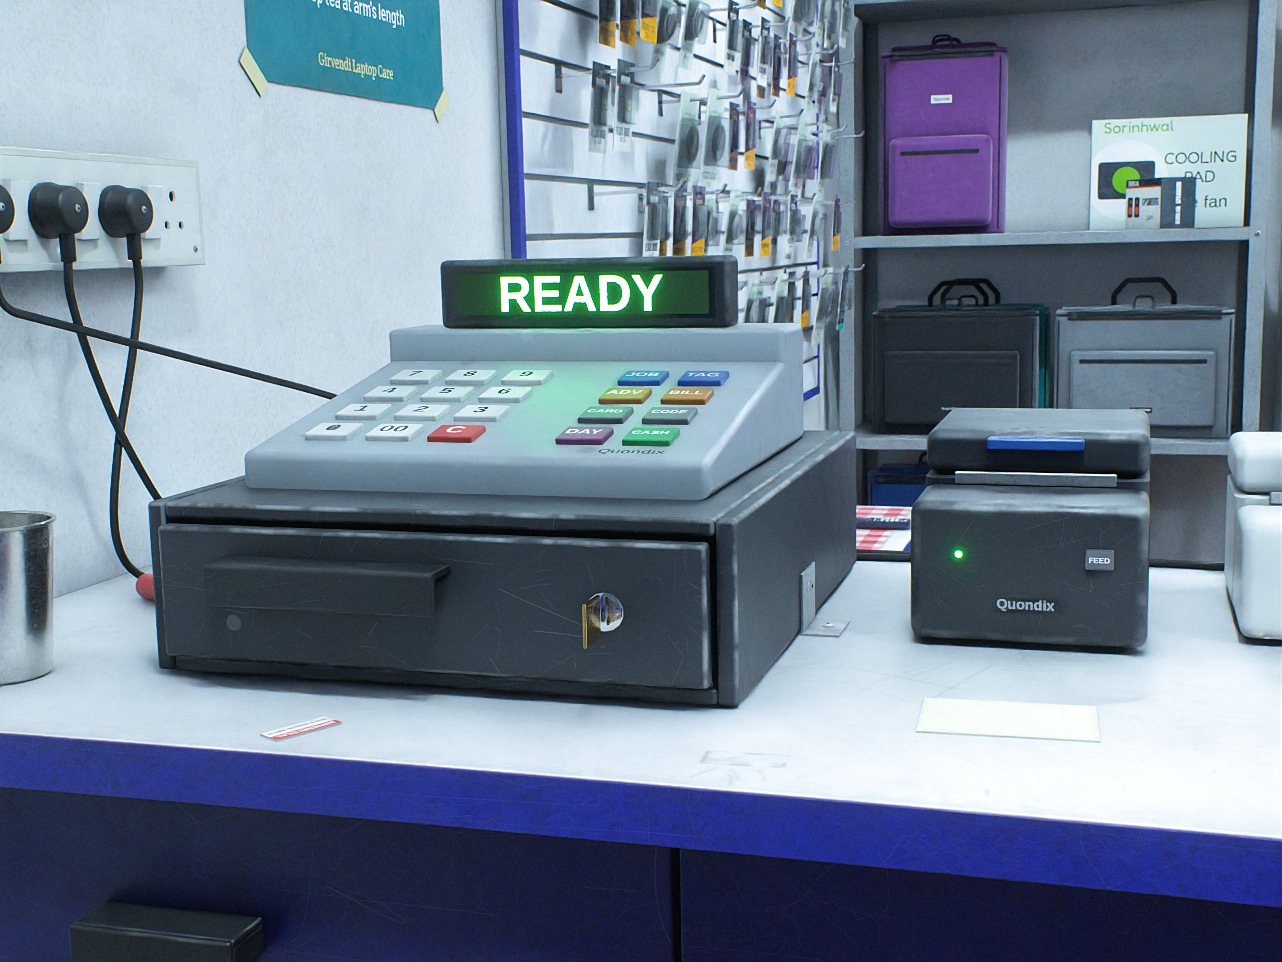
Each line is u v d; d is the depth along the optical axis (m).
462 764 0.782
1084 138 4.100
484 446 0.963
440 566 0.877
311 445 0.992
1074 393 3.896
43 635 0.956
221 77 1.379
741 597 0.858
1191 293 4.081
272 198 1.464
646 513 0.867
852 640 1.002
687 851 0.769
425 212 1.779
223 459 1.394
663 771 0.765
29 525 0.935
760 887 0.760
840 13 3.858
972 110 3.921
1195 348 3.815
